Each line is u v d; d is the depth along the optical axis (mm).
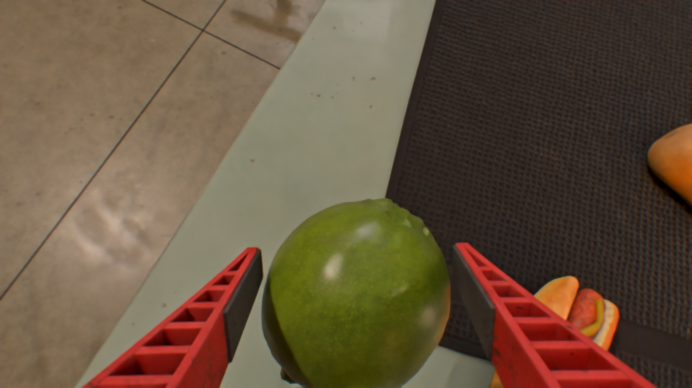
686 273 409
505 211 407
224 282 132
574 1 493
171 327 104
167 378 86
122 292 1061
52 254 1069
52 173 1127
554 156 431
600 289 395
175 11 1312
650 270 406
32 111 1170
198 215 376
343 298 128
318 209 390
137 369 95
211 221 376
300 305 131
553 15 484
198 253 367
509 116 439
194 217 376
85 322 1033
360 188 401
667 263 410
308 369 134
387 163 411
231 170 392
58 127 1165
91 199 1119
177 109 1219
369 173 406
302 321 130
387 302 128
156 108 1213
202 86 1249
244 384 341
